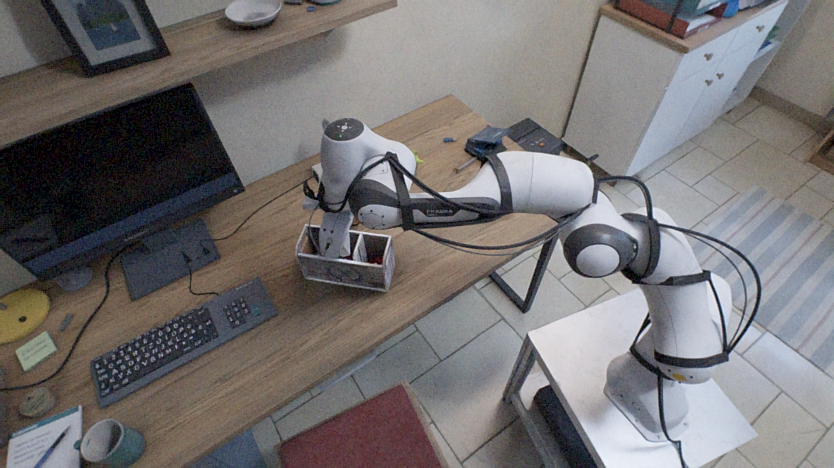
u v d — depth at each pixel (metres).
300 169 1.468
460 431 1.625
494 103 1.954
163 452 0.931
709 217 2.217
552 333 1.232
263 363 1.049
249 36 0.977
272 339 1.087
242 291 1.156
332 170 0.785
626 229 0.742
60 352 1.083
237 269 1.222
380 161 0.751
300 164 1.483
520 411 1.530
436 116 1.621
